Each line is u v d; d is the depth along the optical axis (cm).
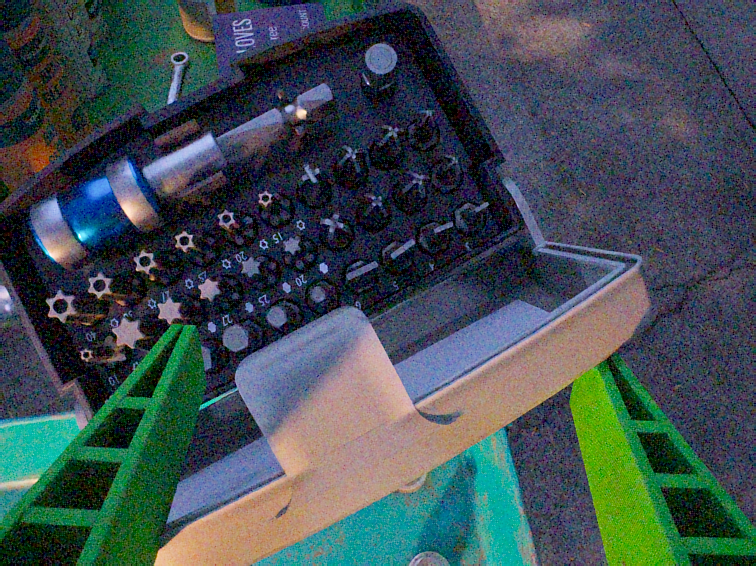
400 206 14.3
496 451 25.2
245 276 14.1
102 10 82.6
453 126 15.0
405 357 14.3
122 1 83.6
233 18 70.7
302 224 14.1
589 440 10.0
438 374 12.3
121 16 81.9
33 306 13.5
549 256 12.9
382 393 8.8
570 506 102.5
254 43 68.6
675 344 117.8
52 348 13.4
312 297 12.6
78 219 12.4
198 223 14.1
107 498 7.4
